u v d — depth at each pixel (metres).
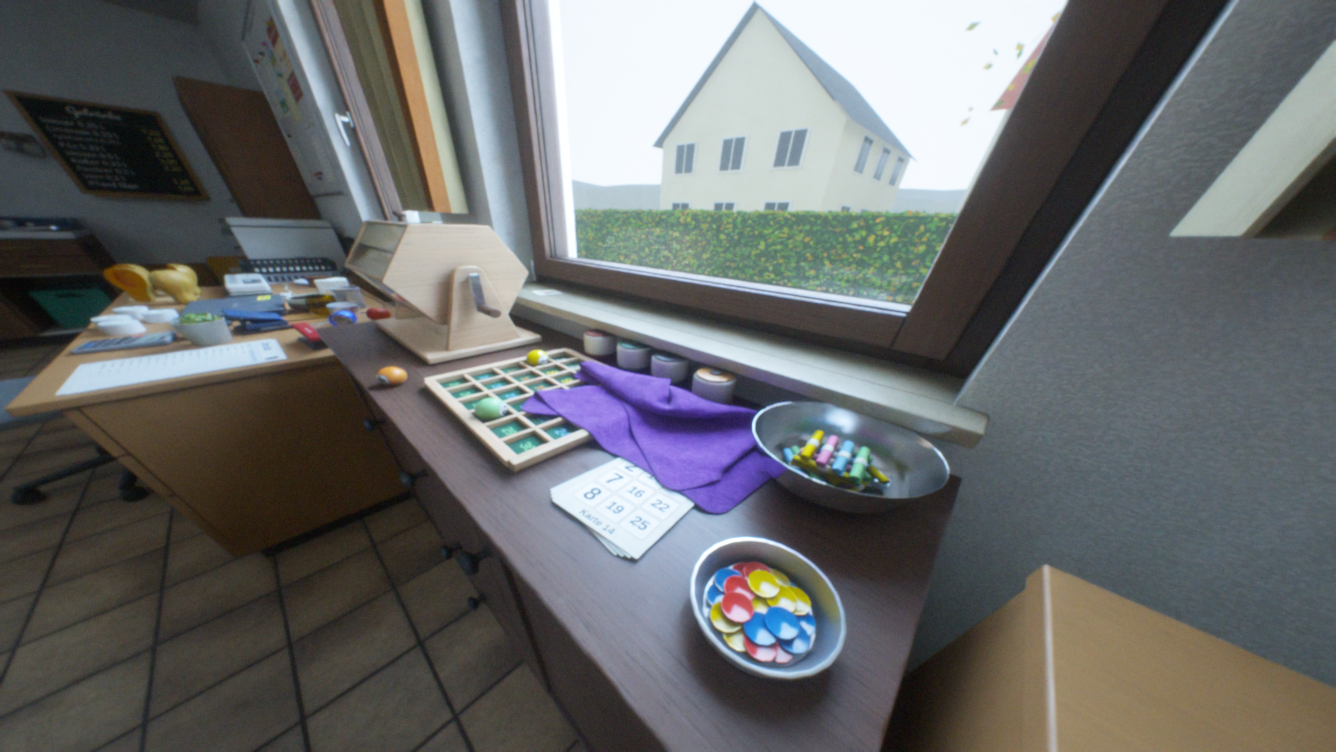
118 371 0.757
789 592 0.254
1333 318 0.228
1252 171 0.184
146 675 0.756
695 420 0.484
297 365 0.858
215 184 2.932
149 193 2.731
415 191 0.867
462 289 0.622
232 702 0.721
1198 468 0.290
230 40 2.064
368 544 1.075
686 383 0.581
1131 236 0.267
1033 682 0.176
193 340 0.902
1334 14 0.194
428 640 0.840
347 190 1.674
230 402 0.812
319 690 0.744
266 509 0.956
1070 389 0.321
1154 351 0.281
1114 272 0.279
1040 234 0.362
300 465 0.965
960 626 0.485
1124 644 0.185
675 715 0.195
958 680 0.253
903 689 0.331
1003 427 0.365
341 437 1.004
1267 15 0.206
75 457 1.386
